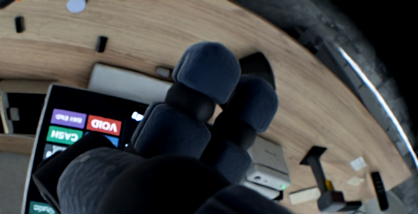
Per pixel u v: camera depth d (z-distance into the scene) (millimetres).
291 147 673
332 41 857
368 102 646
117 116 466
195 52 62
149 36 406
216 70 62
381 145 560
